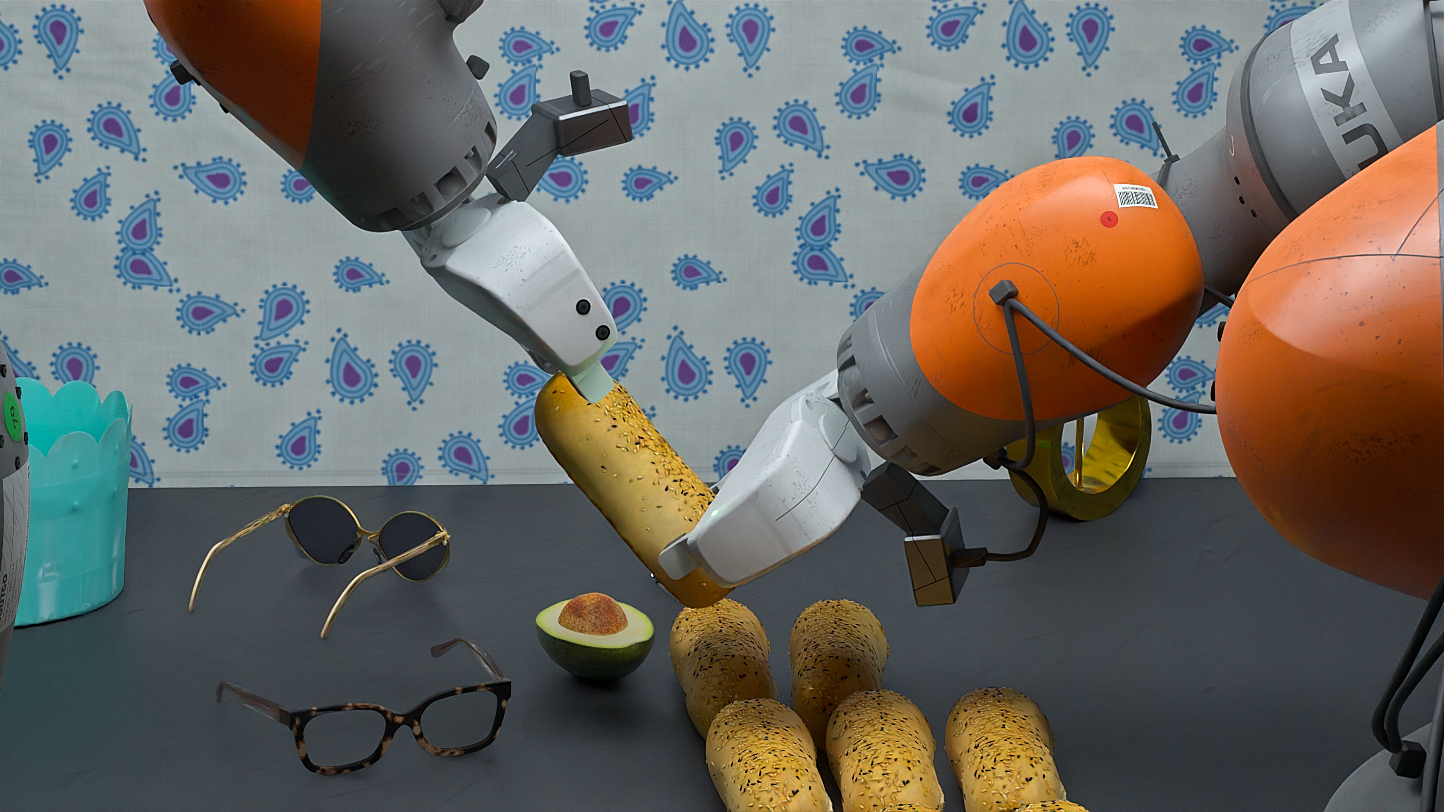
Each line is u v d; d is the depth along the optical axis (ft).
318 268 7.419
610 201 7.417
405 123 5.141
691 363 7.530
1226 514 7.359
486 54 7.310
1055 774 5.352
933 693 6.133
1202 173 5.370
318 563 6.931
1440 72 4.787
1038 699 6.102
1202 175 5.369
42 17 7.231
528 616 6.588
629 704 6.062
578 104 5.424
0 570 3.584
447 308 7.462
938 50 7.367
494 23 7.293
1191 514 7.358
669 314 7.495
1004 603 6.691
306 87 5.048
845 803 5.354
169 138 7.320
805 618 6.110
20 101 7.278
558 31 7.306
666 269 7.467
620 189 7.410
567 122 5.380
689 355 7.524
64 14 7.232
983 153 7.437
